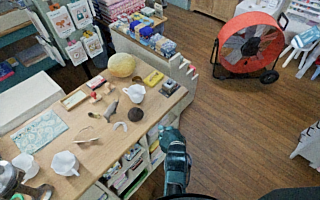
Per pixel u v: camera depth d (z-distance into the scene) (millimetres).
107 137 867
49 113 937
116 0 1864
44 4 1112
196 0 3115
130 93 981
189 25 3029
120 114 945
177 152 561
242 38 1885
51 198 713
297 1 2274
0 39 1623
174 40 2781
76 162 736
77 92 1027
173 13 3269
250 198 1482
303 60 2289
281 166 1633
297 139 1788
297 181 1556
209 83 2243
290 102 2059
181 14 3245
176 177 508
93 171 773
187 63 1440
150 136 1162
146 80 1053
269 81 2183
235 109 2008
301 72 2213
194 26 3009
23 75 2075
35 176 763
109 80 1091
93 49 1471
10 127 927
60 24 1191
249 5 2526
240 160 1669
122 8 1968
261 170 1614
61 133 880
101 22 2078
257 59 2178
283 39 1842
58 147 839
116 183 1121
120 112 952
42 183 746
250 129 1858
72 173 738
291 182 1552
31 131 886
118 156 813
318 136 1395
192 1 3172
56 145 845
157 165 1562
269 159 1672
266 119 1928
